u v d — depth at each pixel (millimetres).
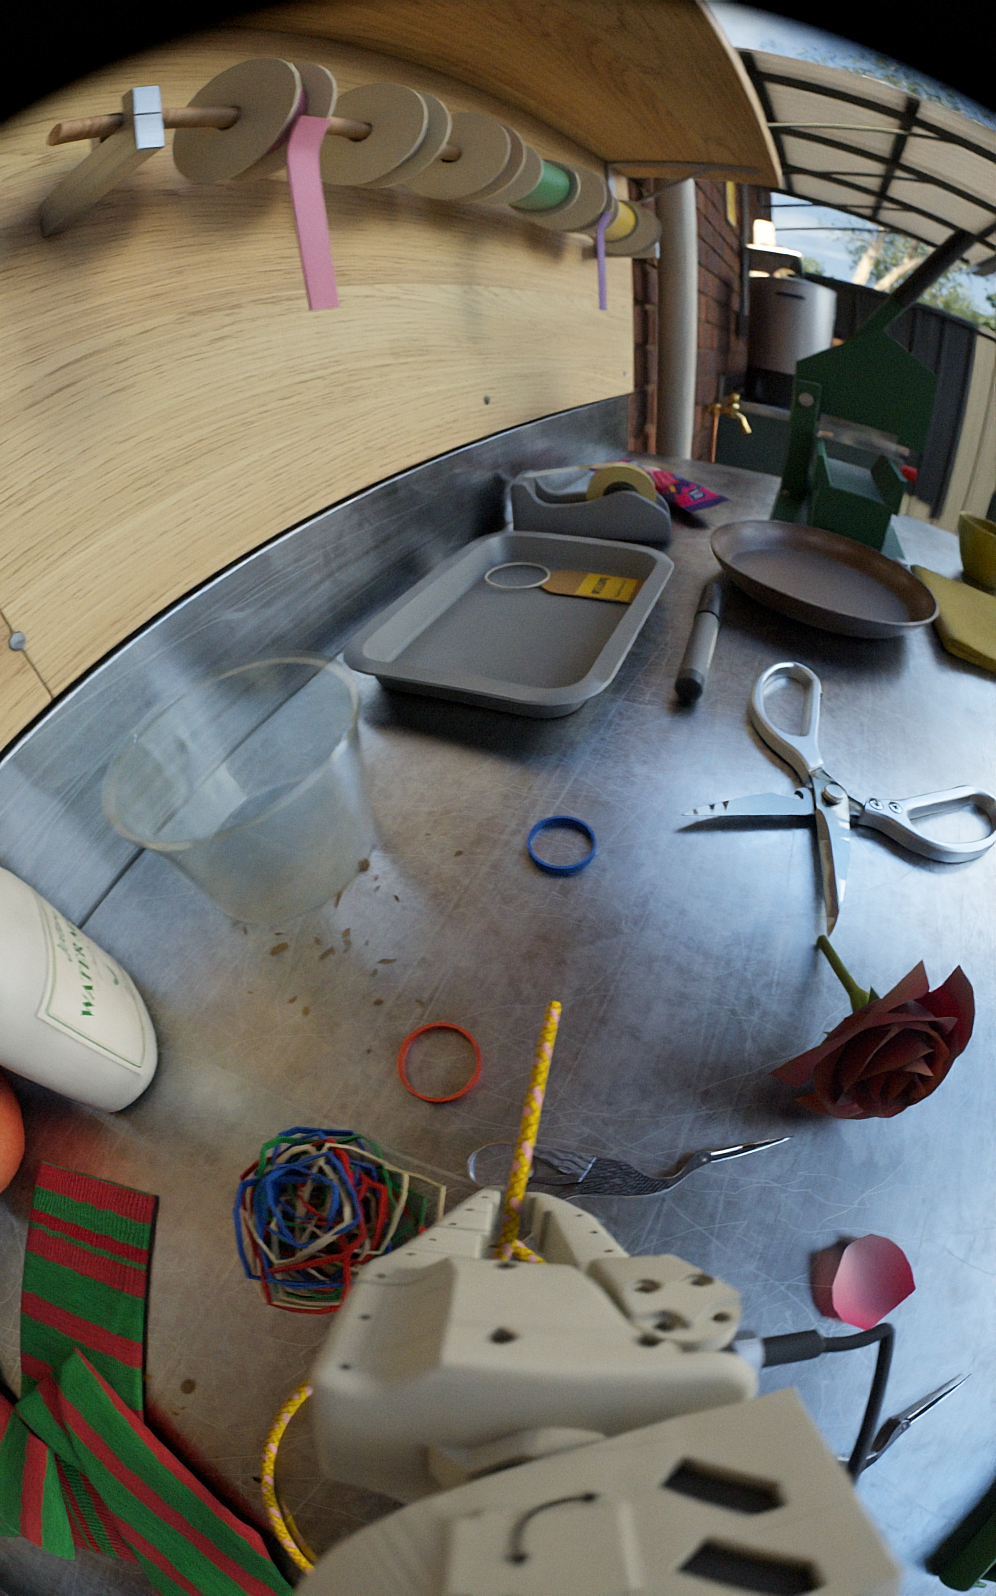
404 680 296
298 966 225
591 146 210
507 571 418
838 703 301
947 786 257
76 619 183
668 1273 79
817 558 425
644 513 427
